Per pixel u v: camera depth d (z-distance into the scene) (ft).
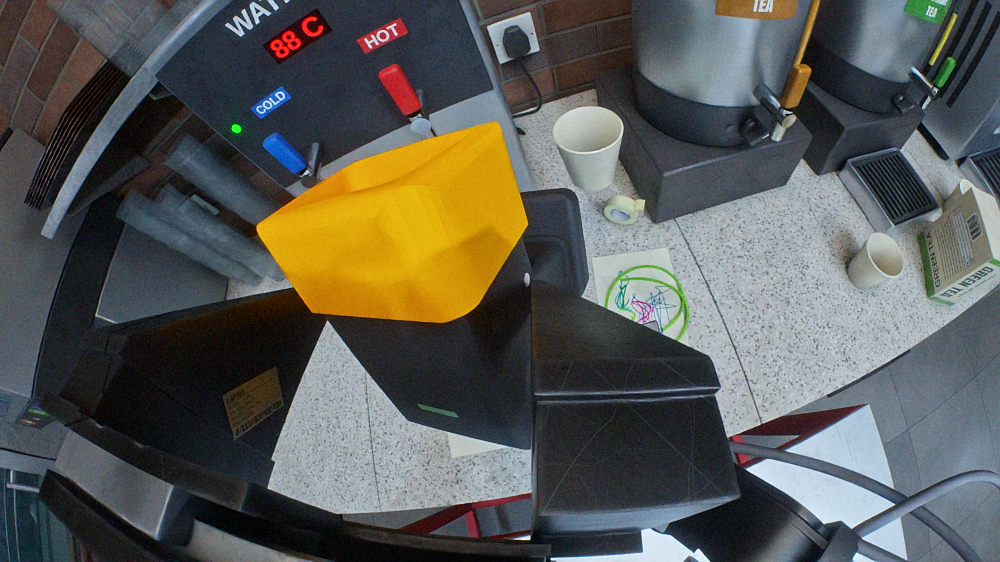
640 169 1.666
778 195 1.630
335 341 2.078
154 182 1.980
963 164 1.166
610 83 1.707
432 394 0.425
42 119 0.992
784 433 1.981
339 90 1.057
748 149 1.333
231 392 0.267
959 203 0.881
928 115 1.249
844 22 0.949
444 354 0.347
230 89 0.894
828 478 1.154
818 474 1.181
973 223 0.786
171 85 0.773
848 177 1.458
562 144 1.216
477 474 1.553
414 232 0.248
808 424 1.656
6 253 0.778
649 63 1.231
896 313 1.197
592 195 1.956
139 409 0.168
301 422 1.929
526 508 3.982
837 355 1.258
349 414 1.858
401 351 0.378
